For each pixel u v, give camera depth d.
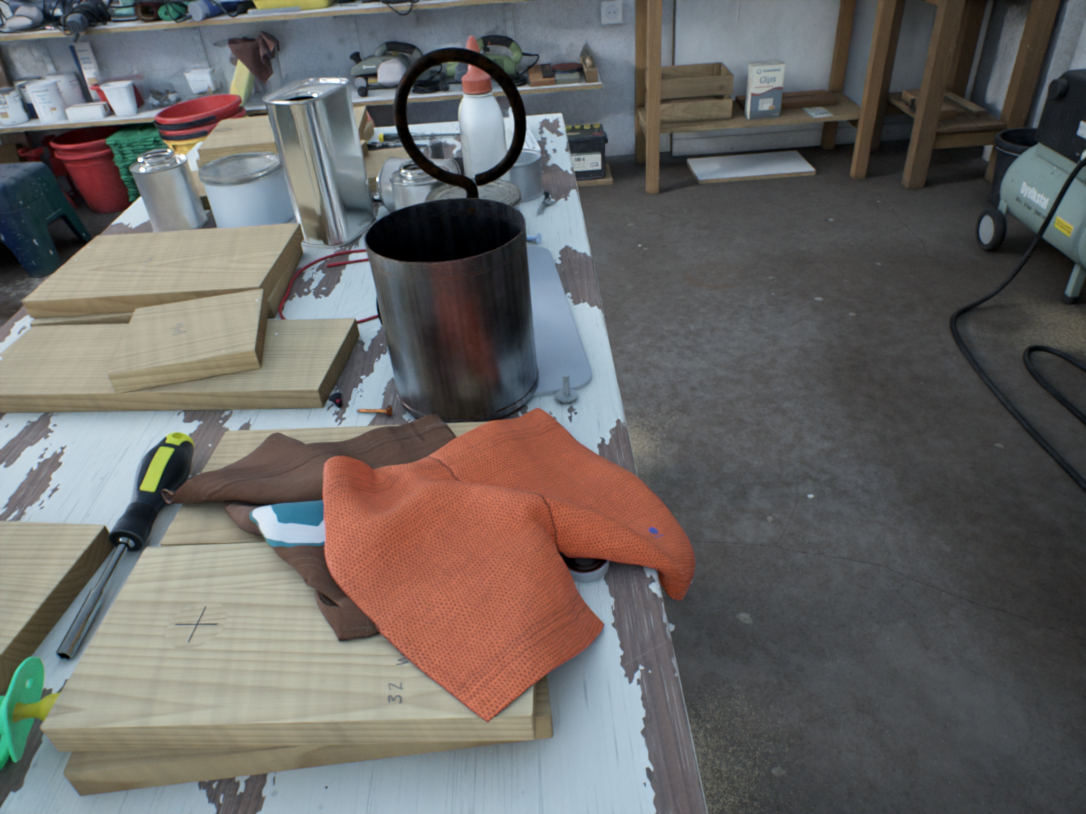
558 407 0.632
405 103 0.597
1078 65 2.596
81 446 0.631
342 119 0.885
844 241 2.545
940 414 1.774
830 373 1.936
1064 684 1.208
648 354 2.063
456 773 0.385
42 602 0.469
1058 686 1.206
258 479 0.523
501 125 0.848
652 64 2.726
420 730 0.372
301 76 3.184
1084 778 1.089
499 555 0.439
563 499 0.475
